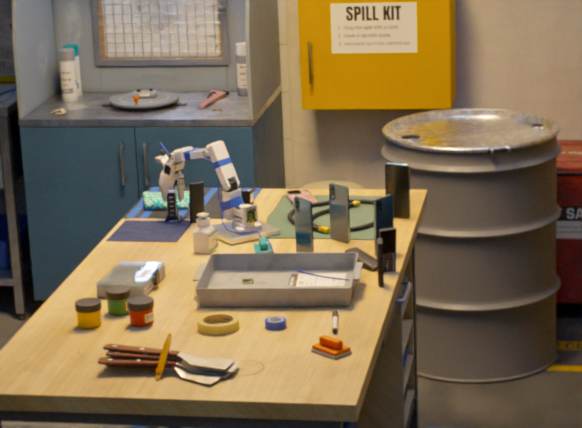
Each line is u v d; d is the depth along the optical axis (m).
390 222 4.606
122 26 6.905
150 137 6.478
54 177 6.601
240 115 6.444
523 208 5.807
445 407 5.751
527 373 5.981
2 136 6.612
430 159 5.772
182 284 4.448
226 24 6.796
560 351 6.212
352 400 3.624
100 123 6.501
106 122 6.495
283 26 6.929
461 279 5.848
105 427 5.720
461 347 5.919
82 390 3.753
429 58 6.557
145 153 6.454
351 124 6.990
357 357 3.871
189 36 6.862
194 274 4.526
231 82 6.873
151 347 3.998
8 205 6.691
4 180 6.664
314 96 6.688
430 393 5.877
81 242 6.658
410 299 5.272
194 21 6.840
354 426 4.824
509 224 5.799
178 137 6.456
